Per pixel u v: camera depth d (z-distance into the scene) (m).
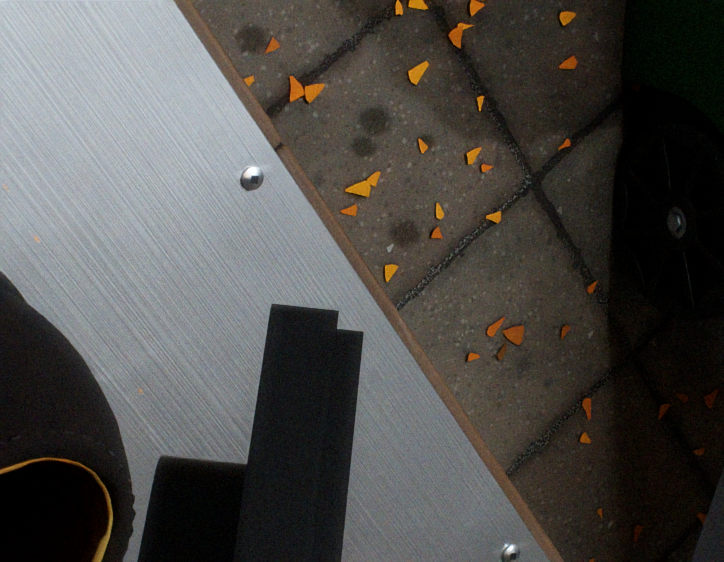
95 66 0.376
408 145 1.413
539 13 1.444
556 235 1.513
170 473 0.134
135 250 0.392
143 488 0.409
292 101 1.350
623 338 1.582
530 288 1.514
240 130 0.398
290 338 0.134
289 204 0.409
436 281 1.462
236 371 0.414
